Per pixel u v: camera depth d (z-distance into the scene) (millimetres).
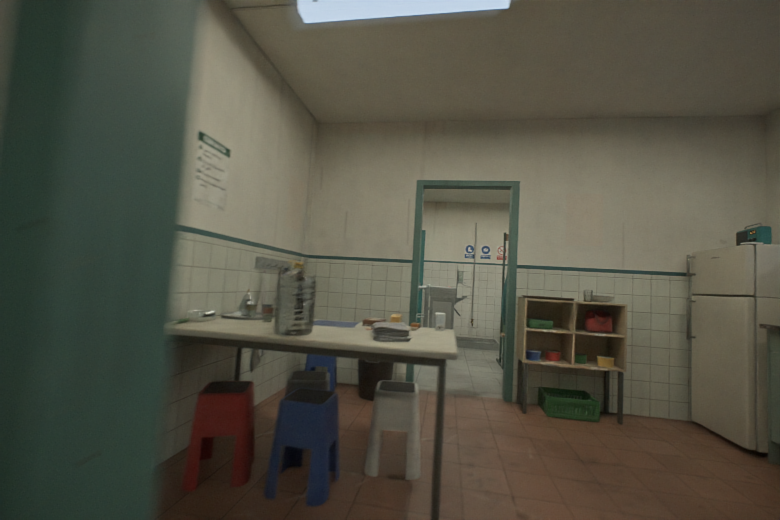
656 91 2789
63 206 258
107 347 297
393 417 1856
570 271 3192
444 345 1585
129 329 317
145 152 324
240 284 2448
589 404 2808
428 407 2907
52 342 255
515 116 3319
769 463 2242
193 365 2026
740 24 2074
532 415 2864
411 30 2282
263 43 2494
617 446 2363
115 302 302
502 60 2525
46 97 261
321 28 2312
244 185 2450
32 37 267
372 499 1623
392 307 3430
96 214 282
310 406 1615
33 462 247
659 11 2016
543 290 3217
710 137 3094
